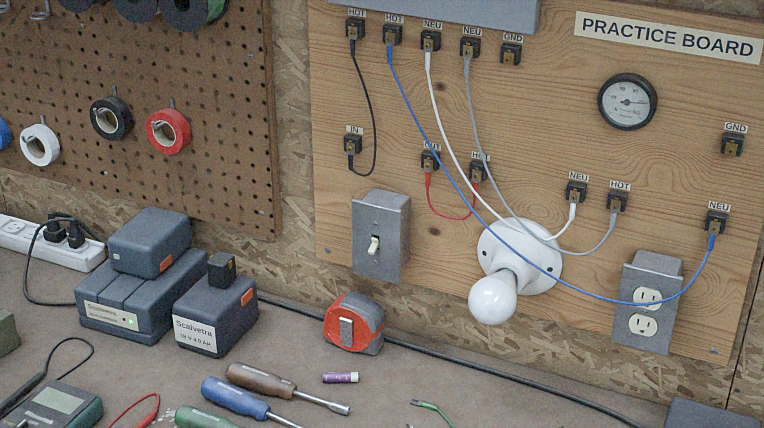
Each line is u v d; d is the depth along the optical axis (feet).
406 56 3.891
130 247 4.554
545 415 4.172
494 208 4.055
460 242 4.212
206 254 4.856
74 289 4.576
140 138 4.713
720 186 3.585
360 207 4.131
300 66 4.213
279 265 4.833
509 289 3.775
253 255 4.877
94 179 4.992
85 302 4.578
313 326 4.703
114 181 4.935
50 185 5.288
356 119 4.139
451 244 4.238
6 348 4.481
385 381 4.359
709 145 3.528
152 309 4.477
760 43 3.279
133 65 4.509
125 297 4.515
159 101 4.546
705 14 3.323
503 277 3.836
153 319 4.503
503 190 3.995
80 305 4.605
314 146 4.303
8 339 4.476
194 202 4.762
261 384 4.235
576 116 3.700
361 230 4.189
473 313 3.786
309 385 4.333
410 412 4.185
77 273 5.080
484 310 3.744
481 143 3.934
